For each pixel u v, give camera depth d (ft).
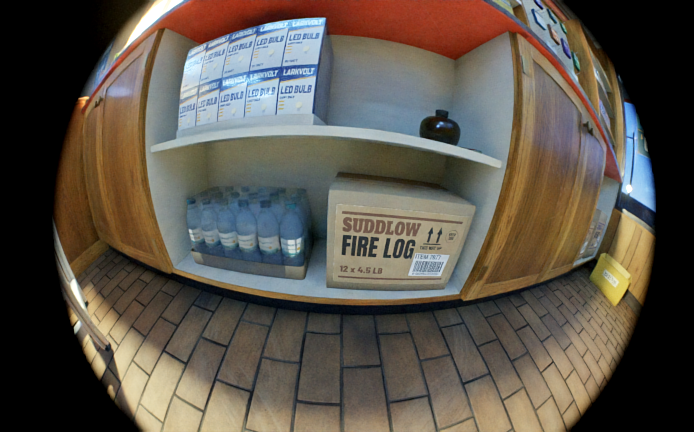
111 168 0.669
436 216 1.228
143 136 0.707
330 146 1.806
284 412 0.702
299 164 1.863
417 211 1.212
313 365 1.121
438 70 1.463
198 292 1.492
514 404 0.538
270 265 1.434
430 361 1.178
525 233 1.188
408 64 1.448
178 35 0.499
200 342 0.987
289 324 1.462
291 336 1.345
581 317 0.995
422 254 1.355
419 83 1.542
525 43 0.496
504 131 0.969
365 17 0.946
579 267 2.107
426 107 1.655
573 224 1.231
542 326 1.212
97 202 0.744
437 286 1.509
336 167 1.899
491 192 1.183
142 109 0.591
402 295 1.466
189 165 1.430
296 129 0.941
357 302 1.399
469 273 1.384
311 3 0.729
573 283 1.767
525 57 0.562
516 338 1.199
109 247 1.261
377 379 1.048
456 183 1.698
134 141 0.652
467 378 0.952
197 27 0.561
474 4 0.435
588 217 1.228
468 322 1.546
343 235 1.279
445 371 1.063
